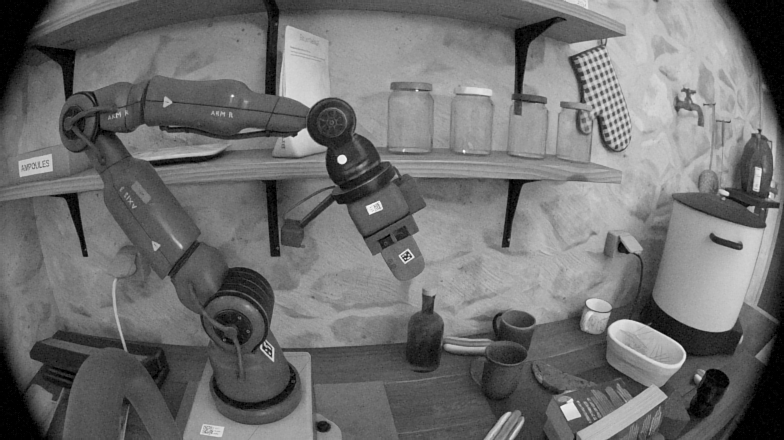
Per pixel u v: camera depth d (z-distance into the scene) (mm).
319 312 847
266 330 388
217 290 367
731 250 603
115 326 764
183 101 312
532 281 929
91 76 578
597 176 635
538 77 767
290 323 843
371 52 696
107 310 747
